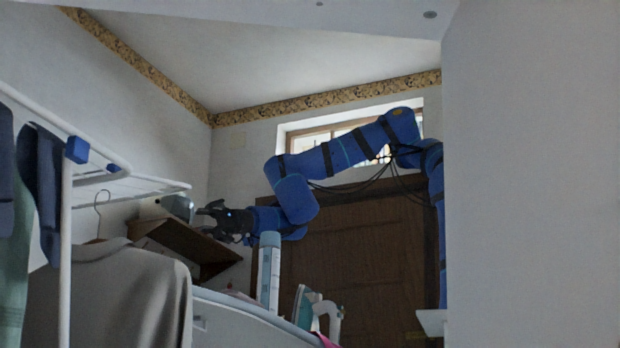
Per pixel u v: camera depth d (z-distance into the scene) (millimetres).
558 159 672
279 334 2539
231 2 1007
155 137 4992
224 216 2756
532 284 704
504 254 775
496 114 829
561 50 684
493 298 794
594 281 593
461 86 955
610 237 575
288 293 4859
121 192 4655
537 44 737
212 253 4982
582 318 607
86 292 1883
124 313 1826
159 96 5085
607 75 599
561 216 657
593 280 595
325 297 4761
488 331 801
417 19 1023
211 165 5425
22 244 1643
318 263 4853
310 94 5299
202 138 5415
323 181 5042
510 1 815
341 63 4977
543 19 728
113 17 4660
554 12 705
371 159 2931
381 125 2891
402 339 4492
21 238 1642
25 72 4165
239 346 2682
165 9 1024
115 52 4787
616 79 585
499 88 826
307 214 2832
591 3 635
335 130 5265
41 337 1905
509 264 760
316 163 2874
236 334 2557
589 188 613
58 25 4417
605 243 582
